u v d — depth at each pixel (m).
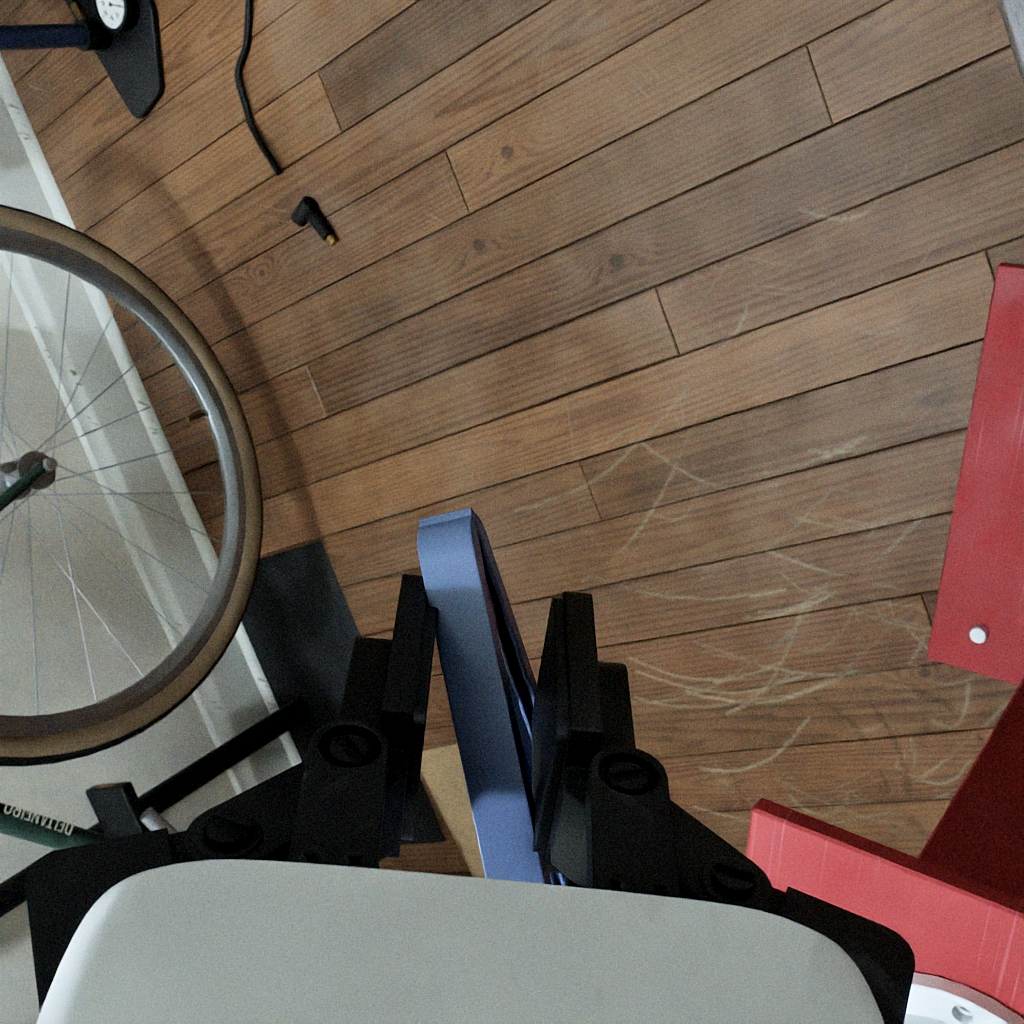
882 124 1.183
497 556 1.664
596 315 1.443
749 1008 0.141
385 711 0.187
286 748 2.066
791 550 1.399
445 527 0.215
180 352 1.676
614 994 0.140
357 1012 0.133
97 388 1.936
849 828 1.483
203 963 0.137
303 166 1.627
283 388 1.795
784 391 1.337
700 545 1.468
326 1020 0.132
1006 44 1.098
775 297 1.306
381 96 1.515
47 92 1.875
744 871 0.175
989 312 1.172
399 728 0.188
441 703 1.829
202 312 1.841
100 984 0.135
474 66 1.424
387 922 0.145
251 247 1.735
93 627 1.873
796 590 1.413
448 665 0.212
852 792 1.463
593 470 1.522
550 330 1.488
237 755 1.888
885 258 1.225
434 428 1.651
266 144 1.652
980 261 1.174
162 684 1.550
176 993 0.134
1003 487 1.220
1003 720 0.741
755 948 0.150
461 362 1.586
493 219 1.481
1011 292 1.154
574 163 1.391
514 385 1.548
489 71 1.414
